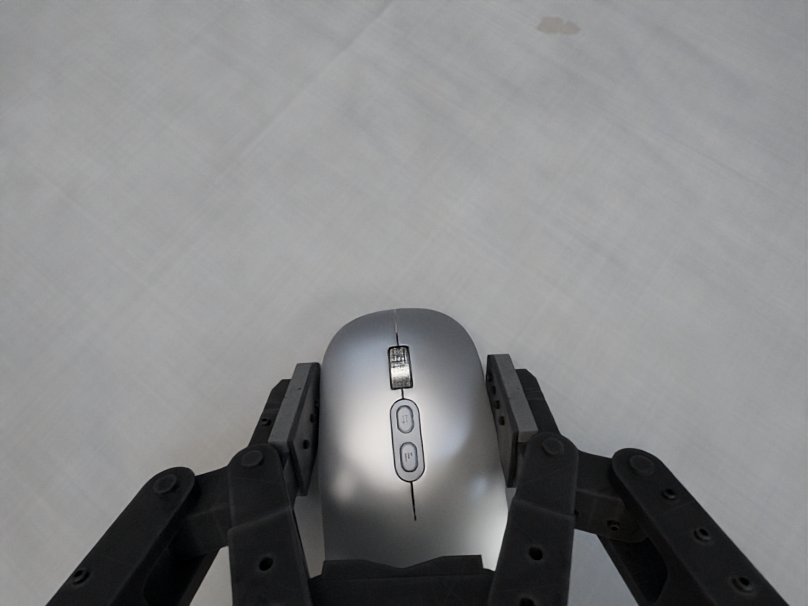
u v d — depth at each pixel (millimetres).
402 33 201
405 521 121
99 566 81
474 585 76
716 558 77
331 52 199
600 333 159
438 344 140
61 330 163
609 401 152
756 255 167
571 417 151
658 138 183
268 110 190
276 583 72
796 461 146
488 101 190
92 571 80
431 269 167
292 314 163
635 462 95
